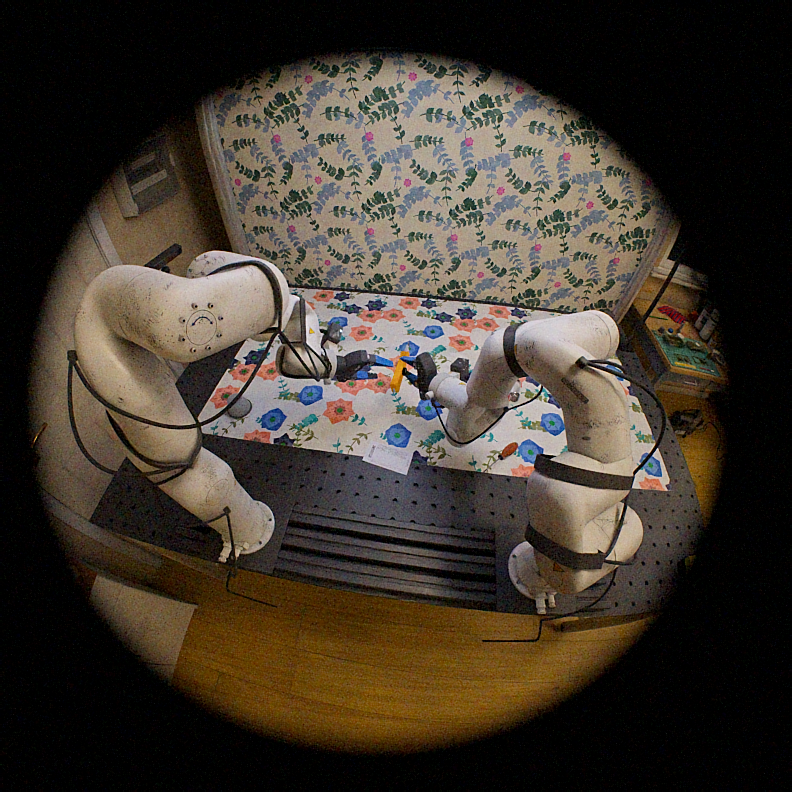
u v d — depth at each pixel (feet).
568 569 1.218
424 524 2.481
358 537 2.416
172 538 2.368
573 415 1.279
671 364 4.444
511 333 1.649
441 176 3.343
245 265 1.125
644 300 5.651
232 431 3.044
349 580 2.101
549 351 1.236
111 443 3.834
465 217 3.660
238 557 2.164
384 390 3.390
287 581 4.793
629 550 1.271
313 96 2.844
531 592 1.946
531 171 3.122
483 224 3.687
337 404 3.264
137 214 3.329
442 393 2.385
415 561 2.182
